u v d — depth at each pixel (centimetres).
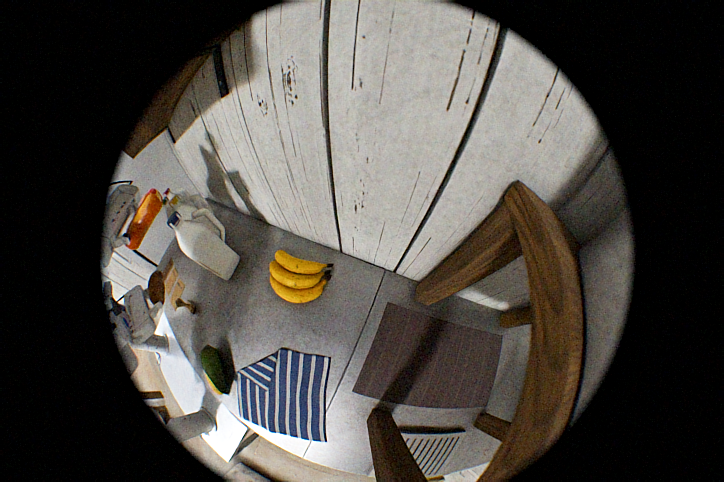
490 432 10.2
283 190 26.5
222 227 29.2
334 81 8.3
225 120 12.3
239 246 38.6
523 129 5.3
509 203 10.1
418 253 28.1
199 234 20.1
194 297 27.2
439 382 24.9
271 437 12.8
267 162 20.6
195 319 24.0
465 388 23.3
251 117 12.4
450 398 22.3
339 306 33.5
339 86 8.8
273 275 30.5
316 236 38.4
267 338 27.3
